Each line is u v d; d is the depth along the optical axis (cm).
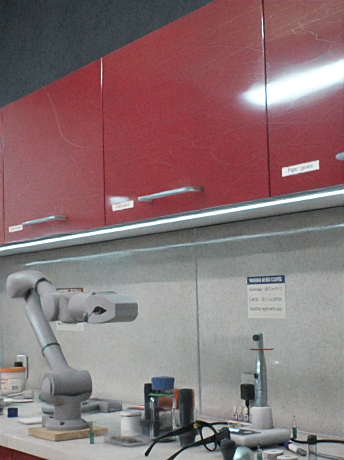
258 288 224.6
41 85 337.0
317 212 207.2
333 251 202.4
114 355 284.7
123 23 286.2
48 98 253.2
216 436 176.1
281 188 167.4
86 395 216.9
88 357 299.3
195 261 248.0
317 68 159.8
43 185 254.6
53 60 328.8
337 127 155.2
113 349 285.3
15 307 350.8
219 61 184.8
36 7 342.4
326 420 203.1
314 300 207.3
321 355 205.0
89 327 299.2
